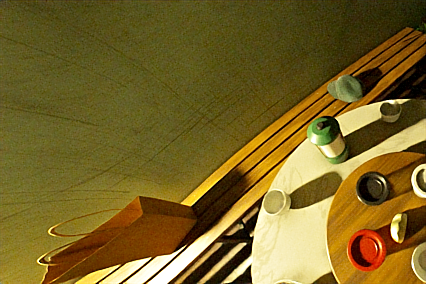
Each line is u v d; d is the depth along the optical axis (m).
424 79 1.665
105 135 0.458
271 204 0.427
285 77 0.906
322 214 0.422
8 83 0.350
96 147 0.459
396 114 0.544
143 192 0.620
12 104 0.364
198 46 0.539
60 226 0.514
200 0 0.467
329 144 0.397
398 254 0.320
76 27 0.350
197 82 0.602
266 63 0.785
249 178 0.827
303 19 0.787
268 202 0.419
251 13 0.613
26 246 0.504
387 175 0.410
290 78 0.933
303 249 0.381
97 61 0.383
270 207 0.419
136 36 0.403
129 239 0.502
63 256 0.476
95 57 0.379
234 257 1.000
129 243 0.506
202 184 0.837
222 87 0.692
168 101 0.550
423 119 0.538
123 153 0.510
